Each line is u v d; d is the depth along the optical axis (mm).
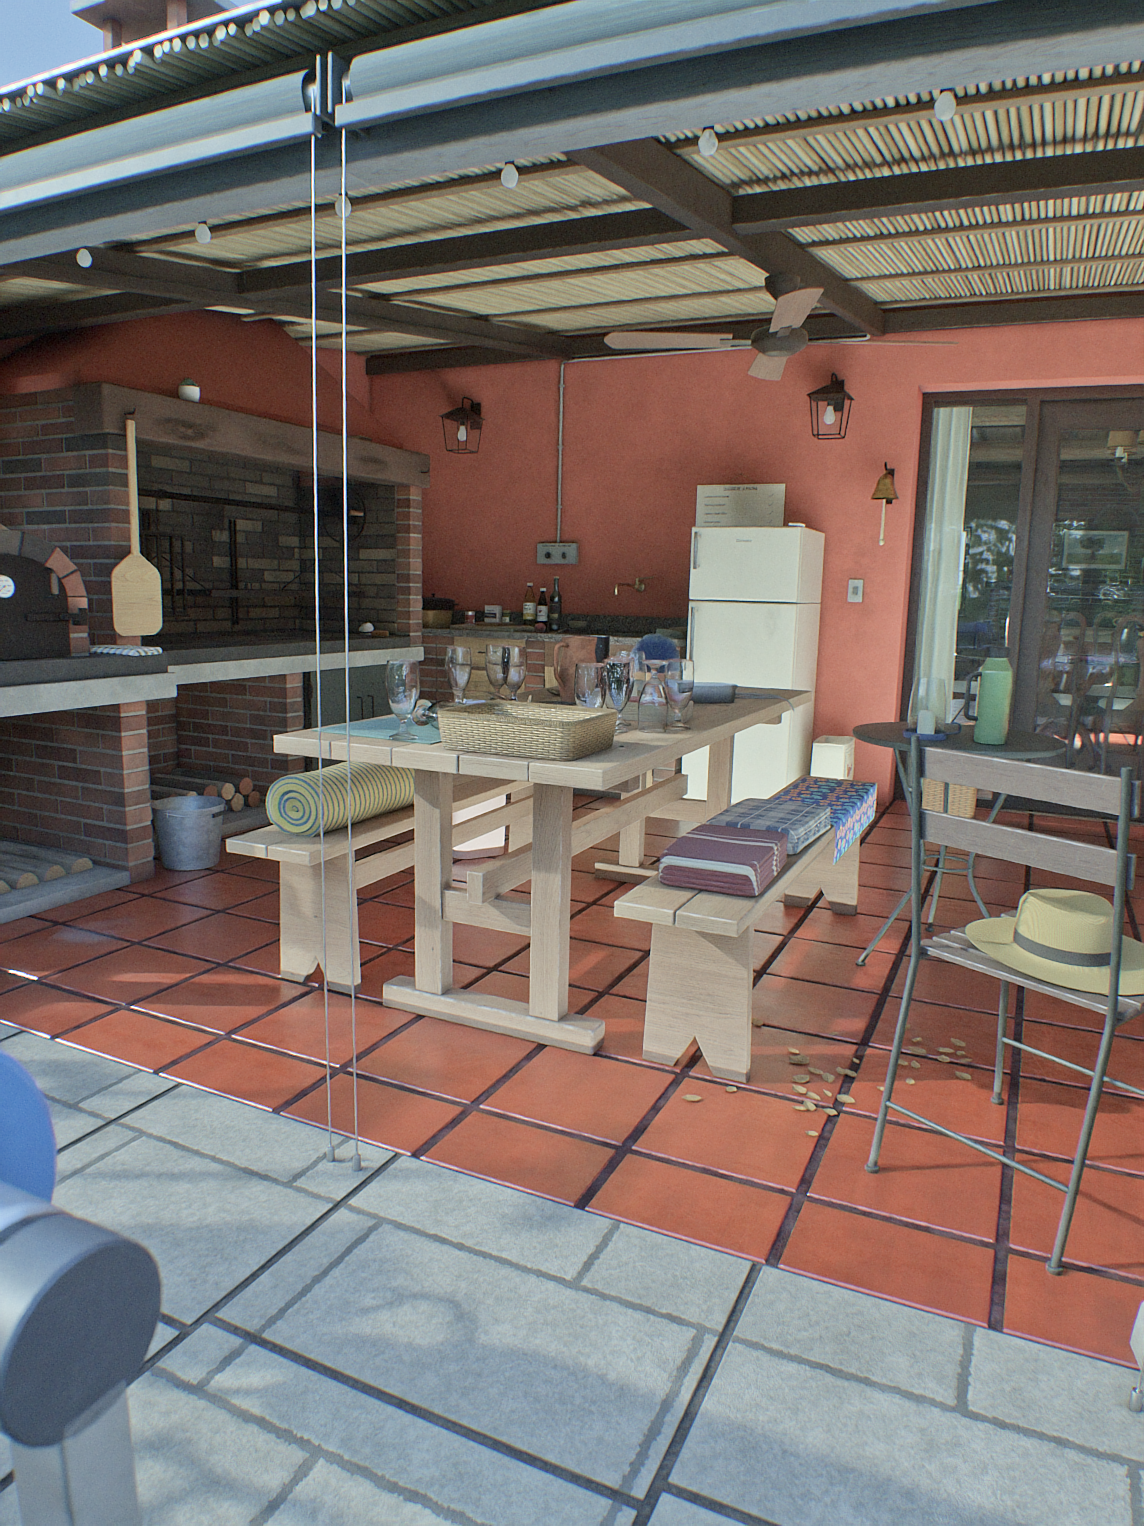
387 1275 1611
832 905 3542
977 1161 1977
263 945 3100
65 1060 2303
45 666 3132
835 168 2529
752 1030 2571
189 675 4097
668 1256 1677
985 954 1879
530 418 5946
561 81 1425
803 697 3643
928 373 4972
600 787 2002
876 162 2469
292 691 4742
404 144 1649
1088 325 4635
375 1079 2274
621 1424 1323
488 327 4875
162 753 4995
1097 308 4566
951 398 5133
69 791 3746
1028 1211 1811
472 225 3019
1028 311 4692
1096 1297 1578
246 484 5331
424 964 2596
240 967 2916
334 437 4743
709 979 2290
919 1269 1649
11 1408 397
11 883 3417
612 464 5767
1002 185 2359
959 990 2856
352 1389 1371
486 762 2113
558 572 6016
